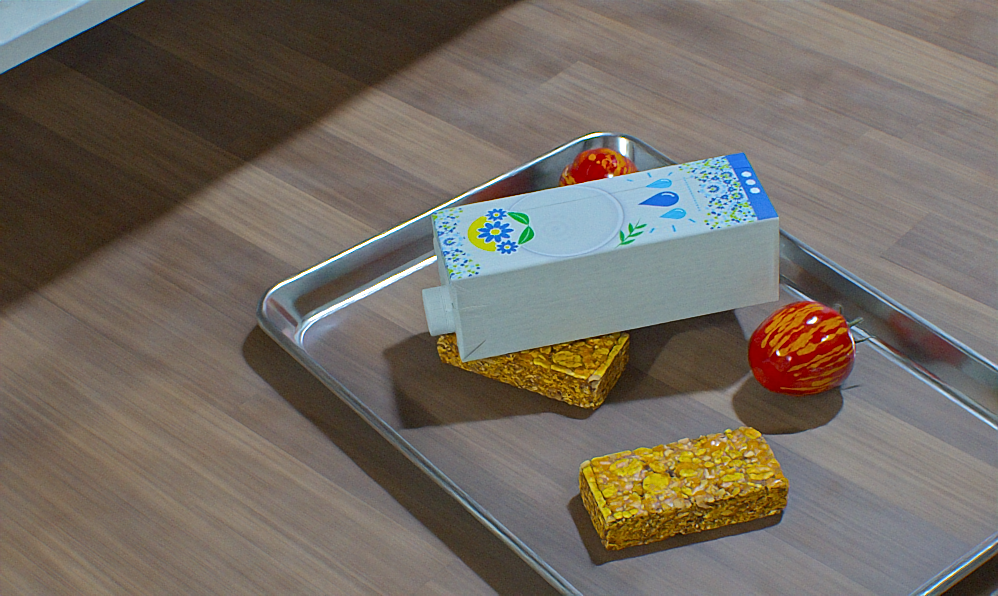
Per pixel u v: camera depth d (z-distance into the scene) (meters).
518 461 1.121
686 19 1.515
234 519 1.087
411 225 1.263
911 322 1.179
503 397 1.165
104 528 1.083
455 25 1.513
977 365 1.147
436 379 1.179
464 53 1.480
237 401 1.166
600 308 1.145
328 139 1.389
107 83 1.453
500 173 1.352
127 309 1.238
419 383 1.177
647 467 1.085
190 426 1.149
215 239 1.296
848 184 1.335
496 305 1.128
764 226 1.130
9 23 1.102
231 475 1.115
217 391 1.174
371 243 1.247
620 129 1.394
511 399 1.164
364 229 1.302
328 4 1.542
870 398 1.160
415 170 1.357
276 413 1.157
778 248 1.142
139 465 1.123
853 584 1.041
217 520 1.087
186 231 1.303
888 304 1.190
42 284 1.260
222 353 1.202
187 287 1.255
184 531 1.080
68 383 1.181
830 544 1.065
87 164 1.368
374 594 1.040
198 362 1.195
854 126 1.392
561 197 1.162
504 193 1.303
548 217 1.147
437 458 1.124
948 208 1.311
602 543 1.067
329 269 1.231
